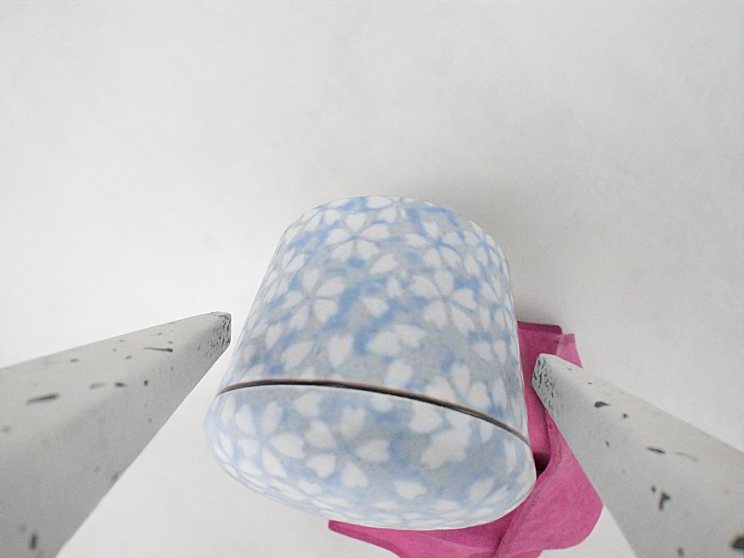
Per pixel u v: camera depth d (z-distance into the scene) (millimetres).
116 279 192
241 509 210
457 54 186
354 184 191
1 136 181
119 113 183
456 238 103
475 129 191
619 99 192
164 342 73
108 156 185
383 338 81
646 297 205
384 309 85
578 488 179
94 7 176
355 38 183
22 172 184
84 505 51
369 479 73
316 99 186
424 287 90
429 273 93
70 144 183
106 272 191
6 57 177
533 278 201
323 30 182
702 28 189
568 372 86
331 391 74
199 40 180
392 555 217
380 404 72
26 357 195
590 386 79
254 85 184
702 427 216
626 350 208
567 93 190
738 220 202
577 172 195
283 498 90
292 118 186
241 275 194
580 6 186
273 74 183
